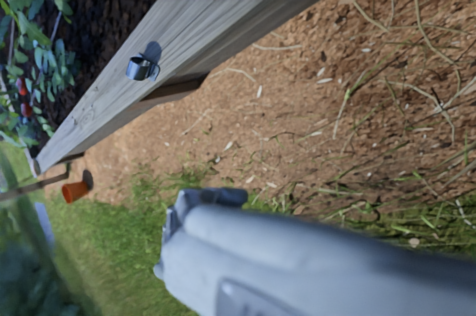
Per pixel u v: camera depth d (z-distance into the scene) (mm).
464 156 404
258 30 537
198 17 322
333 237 57
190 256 96
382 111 477
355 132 521
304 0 461
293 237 63
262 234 69
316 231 60
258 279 70
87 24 628
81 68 751
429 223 473
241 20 292
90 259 2786
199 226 91
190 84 777
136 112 995
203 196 124
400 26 421
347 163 533
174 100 851
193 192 121
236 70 677
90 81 741
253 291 71
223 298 84
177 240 106
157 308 1710
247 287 73
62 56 643
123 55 475
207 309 99
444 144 430
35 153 1701
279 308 63
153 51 408
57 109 1041
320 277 56
